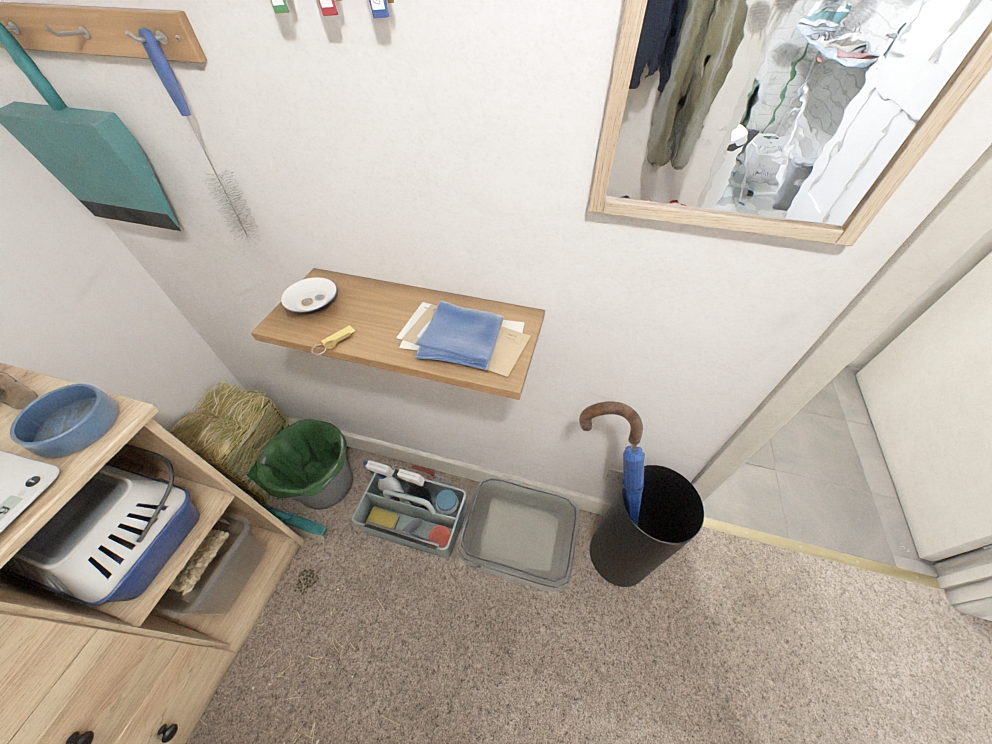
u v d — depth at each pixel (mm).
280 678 1134
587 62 483
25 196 839
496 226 687
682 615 1229
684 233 606
